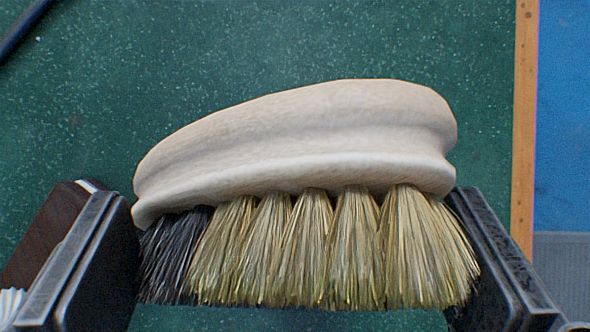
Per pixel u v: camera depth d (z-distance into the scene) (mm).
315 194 92
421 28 292
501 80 288
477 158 292
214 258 93
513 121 290
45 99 322
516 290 78
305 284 83
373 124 86
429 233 78
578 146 1018
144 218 132
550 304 75
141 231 319
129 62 314
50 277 79
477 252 89
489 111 290
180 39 309
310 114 88
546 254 1033
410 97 86
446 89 292
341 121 87
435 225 80
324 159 85
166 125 313
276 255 84
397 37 294
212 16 306
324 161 85
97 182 317
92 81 317
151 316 321
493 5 286
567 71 1013
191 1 307
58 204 280
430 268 77
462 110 291
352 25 296
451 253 85
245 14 304
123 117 316
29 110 324
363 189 88
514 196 291
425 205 83
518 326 78
